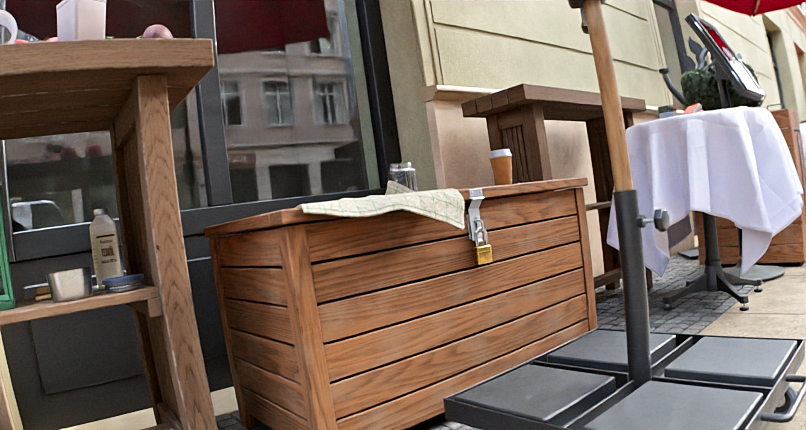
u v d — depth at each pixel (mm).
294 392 1091
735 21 5046
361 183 3126
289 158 3692
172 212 968
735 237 2501
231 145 3439
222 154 1839
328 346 1045
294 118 3691
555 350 1238
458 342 1252
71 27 838
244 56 3508
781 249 2294
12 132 1097
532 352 1415
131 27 3033
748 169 1567
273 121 3628
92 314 1542
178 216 975
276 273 1073
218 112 1834
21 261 1420
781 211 1626
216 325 1794
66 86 895
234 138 3453
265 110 3594
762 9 4038
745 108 1634
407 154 2282
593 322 1591
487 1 2387
